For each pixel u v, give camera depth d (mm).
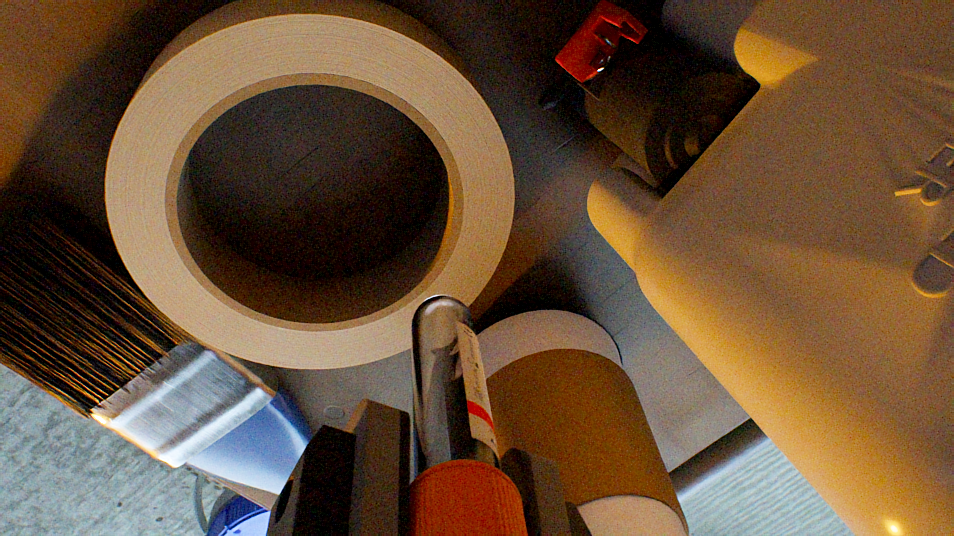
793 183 144
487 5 229
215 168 242
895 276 119
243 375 266
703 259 153
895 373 111
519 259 277
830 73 151
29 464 1435
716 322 143
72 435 1416
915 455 104
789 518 1876
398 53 207
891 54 142
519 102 246
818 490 123
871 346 116
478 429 122
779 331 130
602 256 282
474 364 142
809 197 140
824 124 146
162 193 217
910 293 115
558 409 236
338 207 255
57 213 230
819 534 1928
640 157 197
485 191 232
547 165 259
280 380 288
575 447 225
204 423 272
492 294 283
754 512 1842
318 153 244
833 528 1924
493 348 265
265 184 247
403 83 211
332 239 261
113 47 219
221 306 238
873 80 142
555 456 224
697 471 495
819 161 142
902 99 135
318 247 262
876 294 120
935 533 102
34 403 1367
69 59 218
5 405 1360
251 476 291
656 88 191
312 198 252
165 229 222
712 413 333
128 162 211
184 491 1529
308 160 245
